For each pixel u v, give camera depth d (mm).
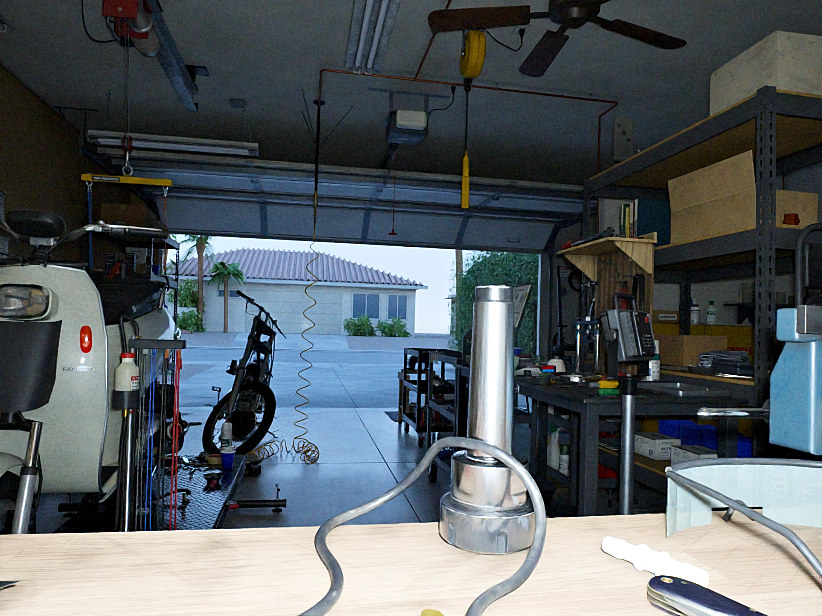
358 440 5269
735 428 1767
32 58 3762
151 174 5515
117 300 2252
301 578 313
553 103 4300
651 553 329
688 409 1743
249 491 3557
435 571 328
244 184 5822
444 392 5106
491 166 6013
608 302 2536
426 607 285
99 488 1806
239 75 3966
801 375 548
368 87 4112
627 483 1493
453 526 359
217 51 3619
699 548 373
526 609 285
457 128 4904
